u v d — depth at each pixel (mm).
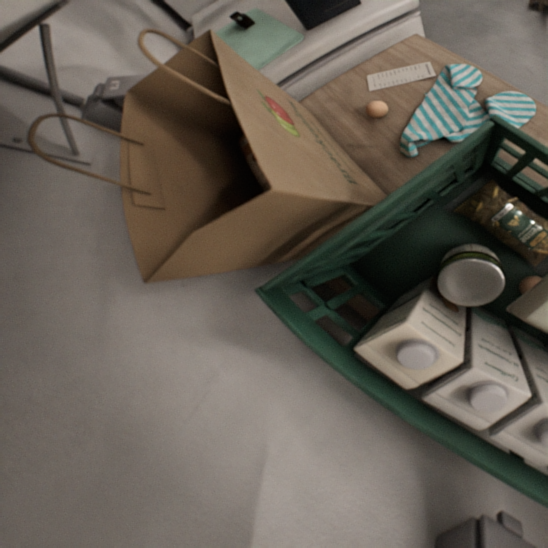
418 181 215
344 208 242
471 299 224
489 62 1557
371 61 602
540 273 339
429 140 467
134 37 379
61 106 105
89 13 240
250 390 91
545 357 206
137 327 78
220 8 703
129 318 79
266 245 195
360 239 241
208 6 742
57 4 67
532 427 86
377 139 489
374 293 295
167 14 672
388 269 351
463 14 1841
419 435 117
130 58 332
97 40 245
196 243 115
